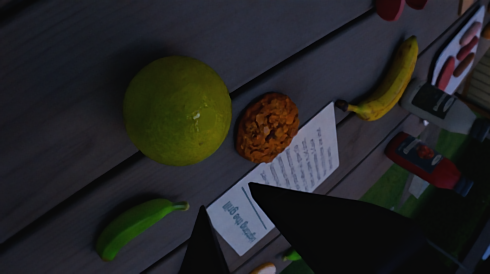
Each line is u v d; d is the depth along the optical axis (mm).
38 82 170
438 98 518
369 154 591
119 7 187
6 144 169
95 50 189
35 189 196
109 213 253
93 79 196
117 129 225
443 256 6212
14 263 202
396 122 608
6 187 178
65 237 230
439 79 660
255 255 475
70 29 171
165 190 286
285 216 115
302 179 444
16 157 177
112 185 243
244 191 365
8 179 178
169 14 213
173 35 223
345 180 563
